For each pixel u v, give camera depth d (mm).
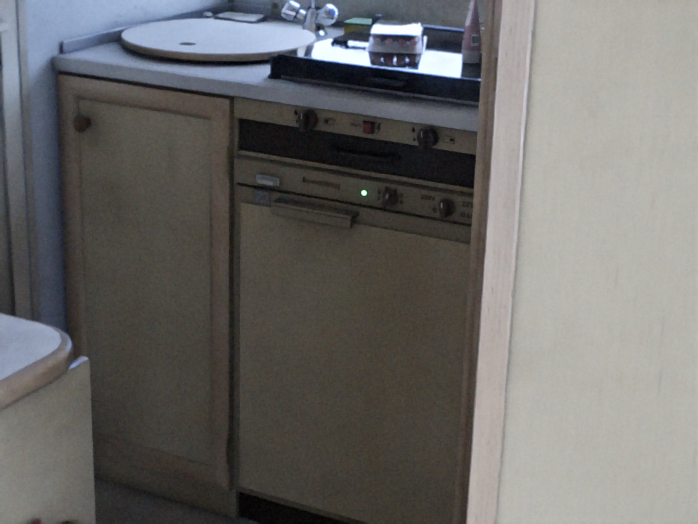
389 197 2318
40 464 1483
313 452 2570
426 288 2357
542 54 709
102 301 2713
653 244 711
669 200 701
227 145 2461
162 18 2874
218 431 2661
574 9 695
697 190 693
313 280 2459
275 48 2594
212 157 2484
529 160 730
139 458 2777
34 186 2606
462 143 2252
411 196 2321
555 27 702
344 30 2870
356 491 2550
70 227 2684
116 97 2542
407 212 2334
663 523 755
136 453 2777
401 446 2475
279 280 2493
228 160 2463
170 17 2897
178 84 2468
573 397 758
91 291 2718
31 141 2571
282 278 2488
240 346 2577
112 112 2567
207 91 2444
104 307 2715
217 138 2465
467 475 2228
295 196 2430
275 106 2396
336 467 2555
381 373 2449
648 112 693
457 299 2335
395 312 2399
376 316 2419
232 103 2443
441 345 2376
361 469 2530
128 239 2637
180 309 2628
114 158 2596
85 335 2756
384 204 2324
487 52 2015
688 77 678
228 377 2614
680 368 724
